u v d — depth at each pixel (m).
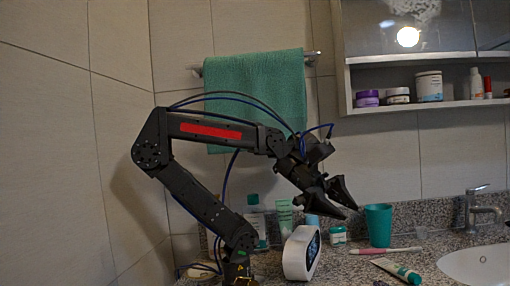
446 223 0.845
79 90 0.518
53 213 0.431
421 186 0.861
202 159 0.864
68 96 0.487
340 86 0.787
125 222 0.645
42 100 0.423
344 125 0.850
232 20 0.833
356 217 0.848
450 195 0.860
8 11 0.339
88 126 0.541
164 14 0.834
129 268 0.639
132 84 0.727
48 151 0.432
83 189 0.513
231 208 0.874
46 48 0.431
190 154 0.864
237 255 0.579
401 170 0.857
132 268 0.650
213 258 0.780
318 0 0.824
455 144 0.848
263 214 0.821
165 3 0.831
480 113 0.839
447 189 0.858
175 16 0.834
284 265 0.588
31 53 0.398
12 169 0.358
